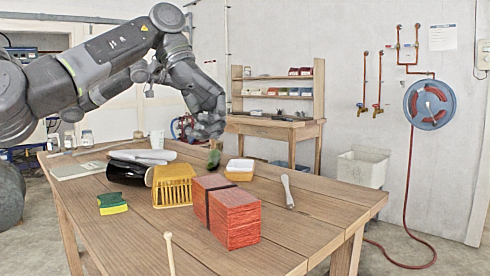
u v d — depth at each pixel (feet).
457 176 6.085
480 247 5.777
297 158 9.779
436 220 6.534
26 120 1.124
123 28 1.411
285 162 9.576
